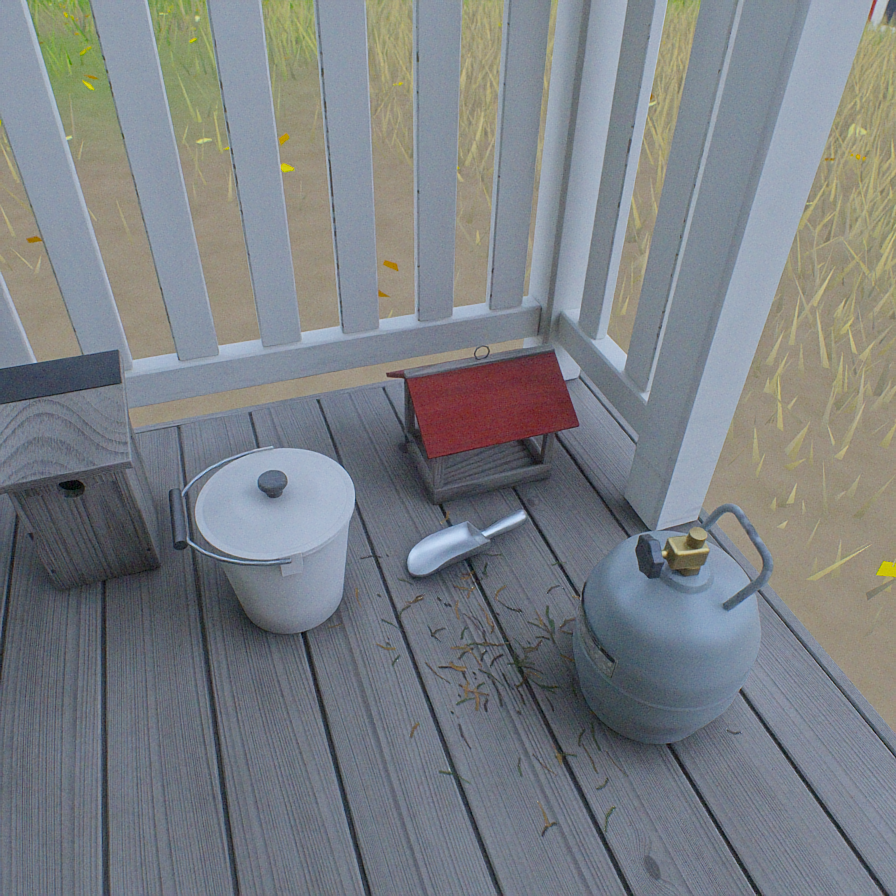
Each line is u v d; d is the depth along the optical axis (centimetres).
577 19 99.9
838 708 88.8
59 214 94.4
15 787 79.0
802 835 77.2
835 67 69.8
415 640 95.1
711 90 82.8
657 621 73.7
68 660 91.4
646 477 107.8
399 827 77.0
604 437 128.0
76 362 92.4
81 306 102.9
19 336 102.4
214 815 77.7
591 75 103.7
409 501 114.7
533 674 91.4
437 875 73.5
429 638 95.4
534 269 129.7
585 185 114.7
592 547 108.3
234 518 85.0
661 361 97.9
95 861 73.5
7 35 80.7
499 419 107.0
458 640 95.3
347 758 82.7
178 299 107.2
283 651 93.3
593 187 115.4
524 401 108.7
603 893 72.5
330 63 94.3
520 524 108.6
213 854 74.6
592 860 74.9
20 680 89.0
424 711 87.4
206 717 86.3
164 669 91.0
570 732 85.7
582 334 122.9
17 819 76.4
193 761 82.1
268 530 83.7
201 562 104.2
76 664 91.0
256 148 97.7
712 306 85.5
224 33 88.0
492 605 99.8
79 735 83.9
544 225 122.5
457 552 105.7
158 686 89.2
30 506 89.6
